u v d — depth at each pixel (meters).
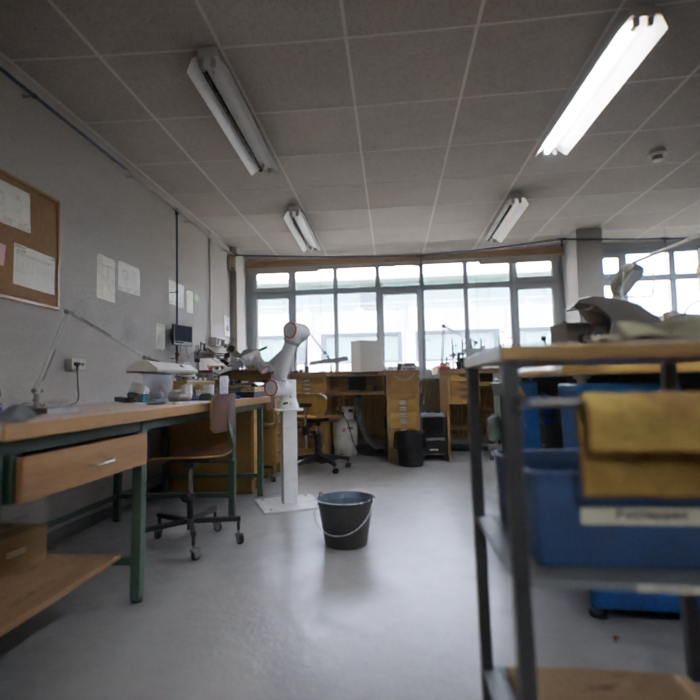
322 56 2.585
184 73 2.706
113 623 1.833
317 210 4.801
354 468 4.977
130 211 3.728
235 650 1.616
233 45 2.495
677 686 1.151
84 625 1.828
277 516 3.221
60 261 2.931
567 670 1.204
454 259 6.213
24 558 1.891
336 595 2.003
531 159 3.832
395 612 1.846
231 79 2.618
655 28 2.362
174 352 4.386
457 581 2.119
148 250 3.978
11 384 2.537
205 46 2.500
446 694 1.370
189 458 2.514
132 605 1.975
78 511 2.842
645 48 2.471
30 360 2.669
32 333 2.690
